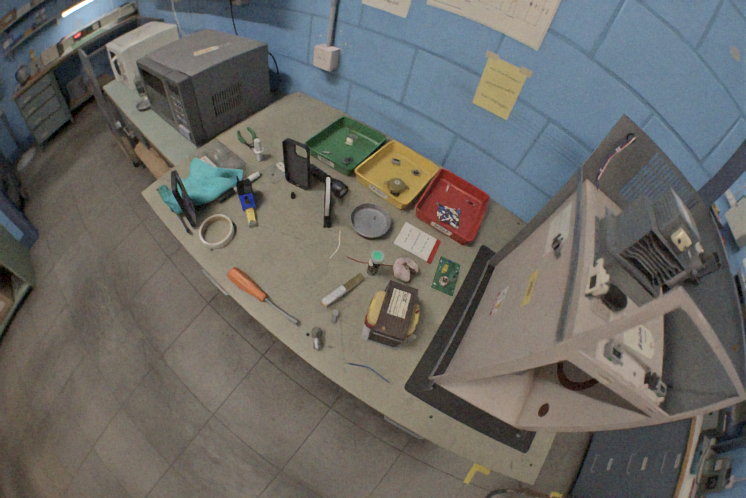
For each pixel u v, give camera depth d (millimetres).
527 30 445
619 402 262
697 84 244
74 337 871
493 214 804
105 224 1281
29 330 716
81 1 930
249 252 595
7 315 598
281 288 568
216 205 641
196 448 841
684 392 169
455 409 490
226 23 879
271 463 902
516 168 722
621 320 149
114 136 1544
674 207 197
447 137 788
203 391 1003
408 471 985
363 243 665
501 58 533
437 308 611
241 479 820
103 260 1166
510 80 558
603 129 489
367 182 735
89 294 1033
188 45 701
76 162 1455
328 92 911
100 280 1100
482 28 503
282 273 586
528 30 444
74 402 682
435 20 547
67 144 1528
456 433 464
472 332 538
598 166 369
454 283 651
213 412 963
